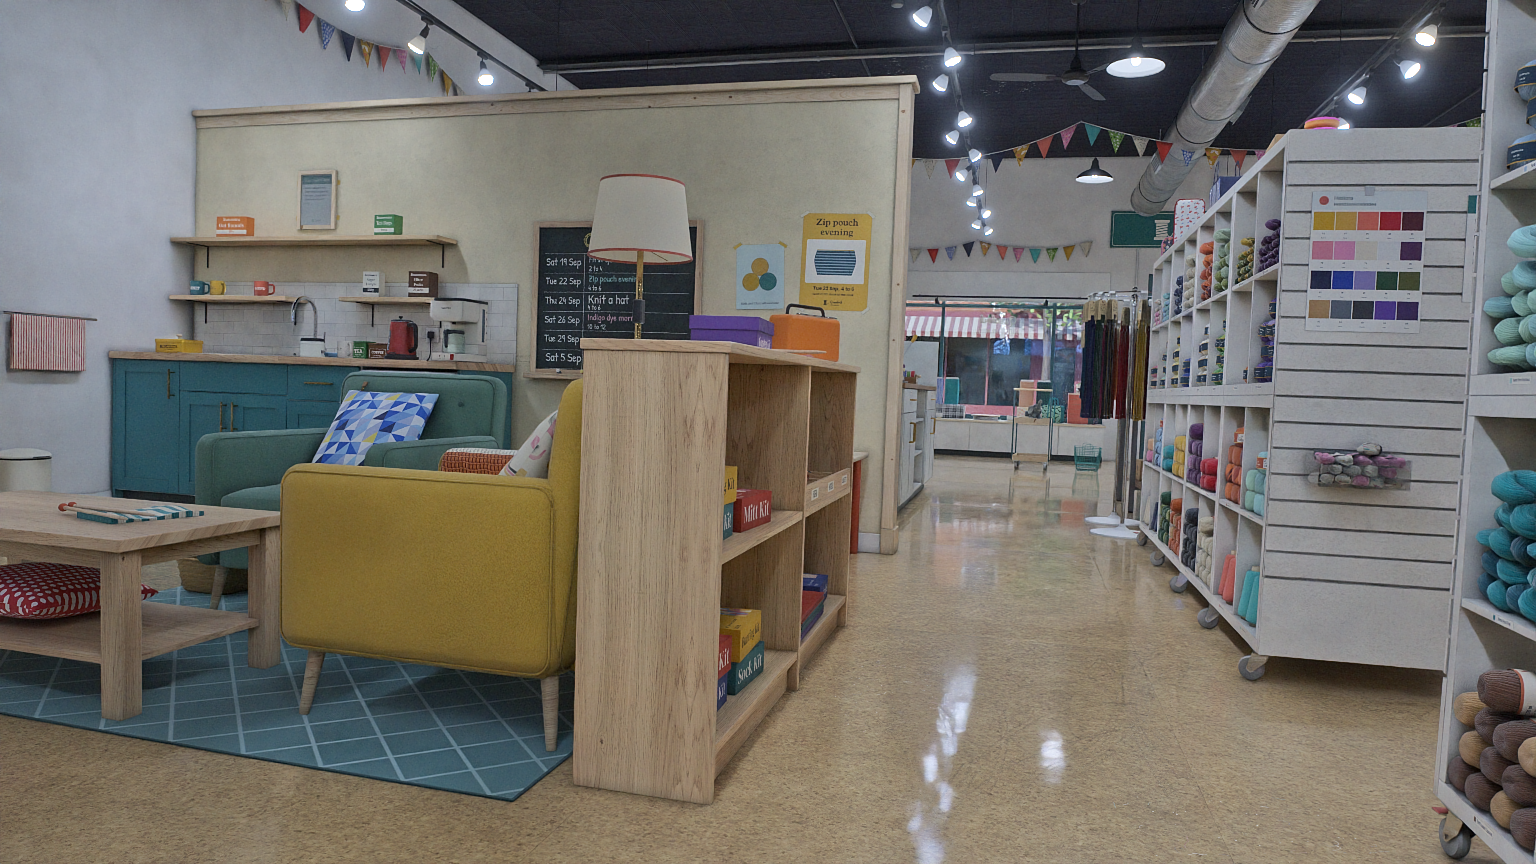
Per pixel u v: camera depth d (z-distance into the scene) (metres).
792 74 10.443
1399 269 2.738
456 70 8.806
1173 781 2.140
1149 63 6.999
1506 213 1.745
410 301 5.483
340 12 7.274
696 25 9.109
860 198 5.034
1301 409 2.819
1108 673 2.982
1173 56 9.397
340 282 5.831
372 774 2.007
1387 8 7.998
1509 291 1.693
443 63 8.604
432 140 5.640
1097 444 13.096
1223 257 3.790
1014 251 13.753
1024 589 4.252
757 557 2.716
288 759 2.064
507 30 9.401
